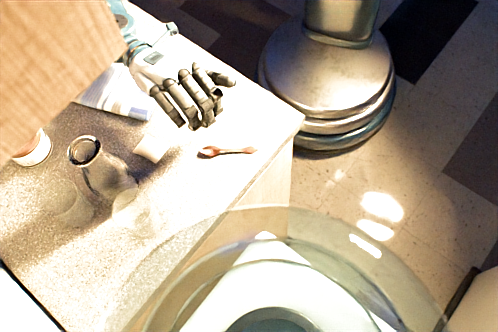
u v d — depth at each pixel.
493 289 1.221
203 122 0.827
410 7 2.155
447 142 1.842
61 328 0.790
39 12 0.278
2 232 0.853
